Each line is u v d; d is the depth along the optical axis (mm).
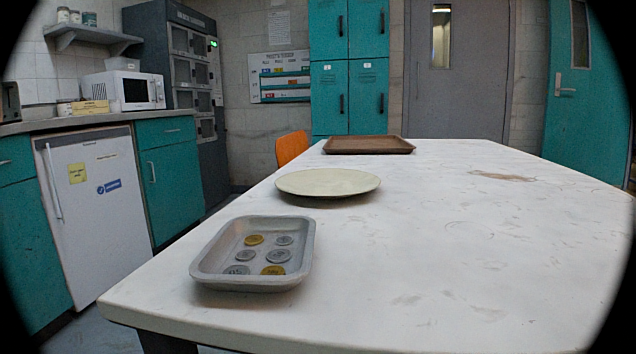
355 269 274
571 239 302
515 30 2169
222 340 205
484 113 2389
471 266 268
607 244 278
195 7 2662
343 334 194
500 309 205
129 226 1477
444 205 436
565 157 2058
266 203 471
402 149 887
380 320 205
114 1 1894
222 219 408
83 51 1693
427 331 191
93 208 1255
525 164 705
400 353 177
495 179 572
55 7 1432
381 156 867
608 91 1854
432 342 181
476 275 253
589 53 1826
